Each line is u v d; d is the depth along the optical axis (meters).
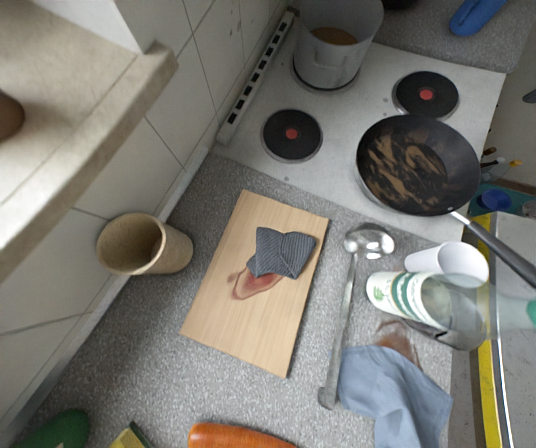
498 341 0.492
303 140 0.506
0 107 0.240
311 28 0.567
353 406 0.348
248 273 0.398
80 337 0.367
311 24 0.558
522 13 0.610
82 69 0.258
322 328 0.389
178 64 0.291
